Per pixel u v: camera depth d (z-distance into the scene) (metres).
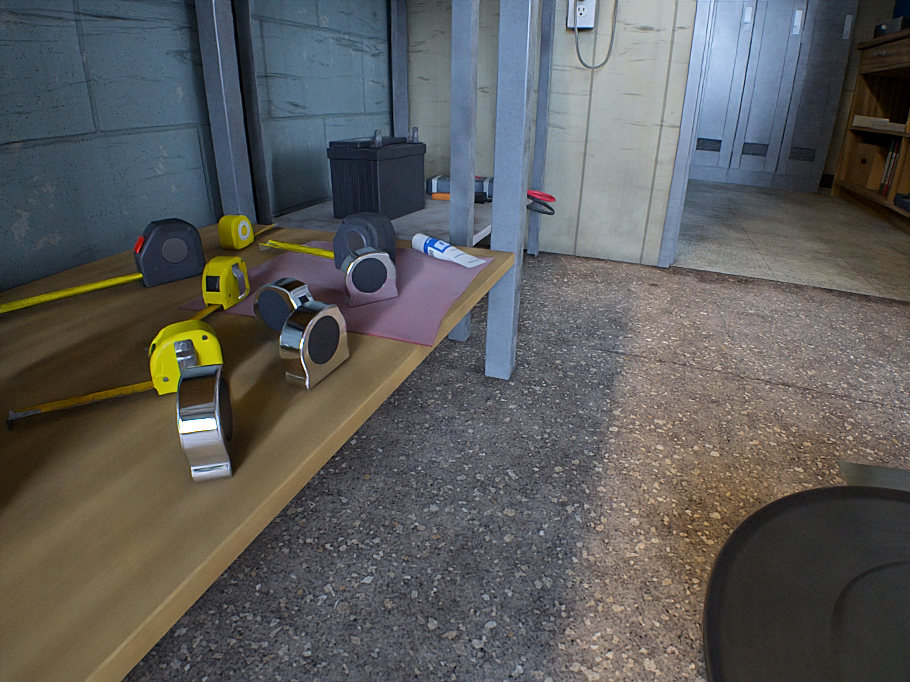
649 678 0.410
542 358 0.946
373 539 0.553
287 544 0.543
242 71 0.937
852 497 0.510
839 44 2.701
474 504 0.604
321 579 0.503
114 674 0.202
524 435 0.730
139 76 0.758
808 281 1.403
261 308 0.468
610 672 0.416
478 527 0.571
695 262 1.535
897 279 1.461
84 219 0.724
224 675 0.407
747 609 0.395
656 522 0.577
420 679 0.412
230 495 0.294
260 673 0.411
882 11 2.833
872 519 0.479
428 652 0.435
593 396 0.828
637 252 1.499
